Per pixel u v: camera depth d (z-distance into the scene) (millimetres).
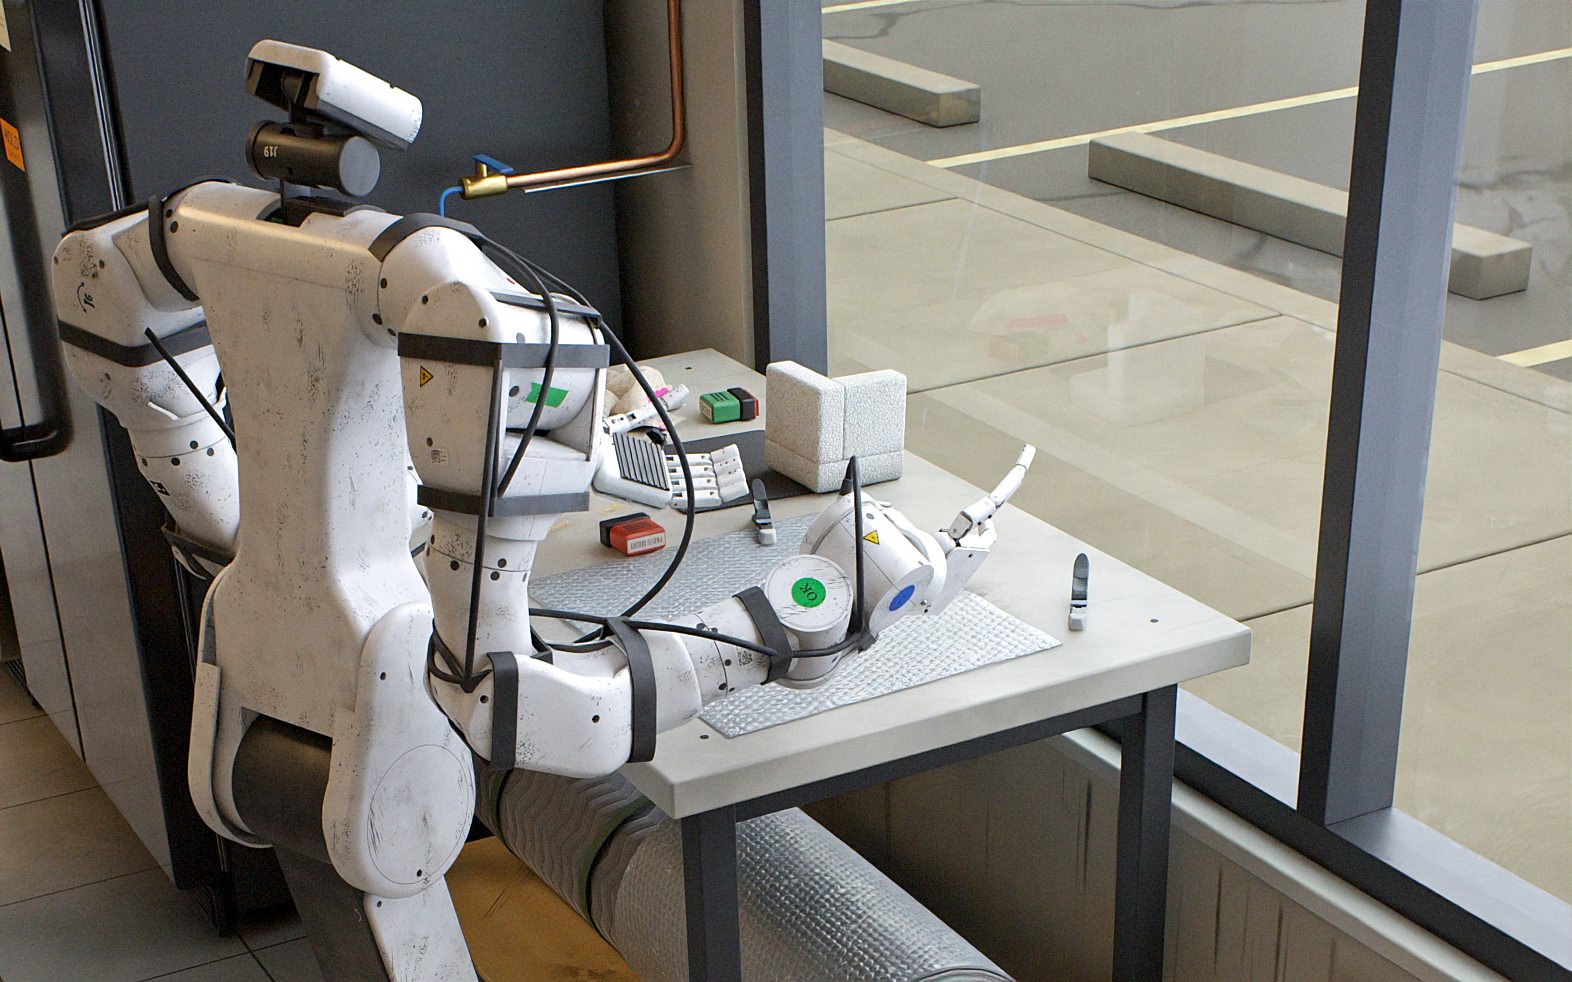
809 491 2909
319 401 2087
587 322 2023
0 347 3724
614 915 3074
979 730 2406
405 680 2176
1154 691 2559
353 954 2359
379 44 3262
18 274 3489
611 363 3597
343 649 2156
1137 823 2629
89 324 2232
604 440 2709
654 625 2117
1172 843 2815
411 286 1991
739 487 2718
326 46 3232
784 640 2141
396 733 2185
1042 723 2512
